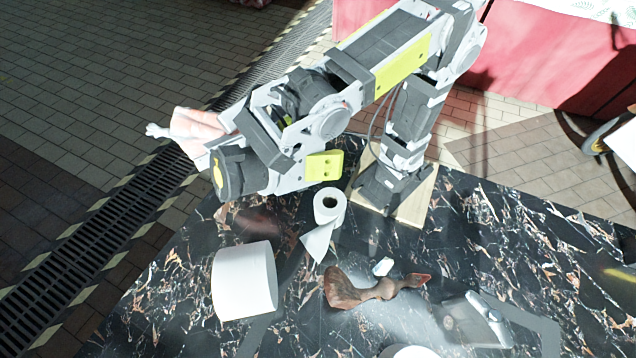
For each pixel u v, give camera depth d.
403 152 0.505
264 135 0.267
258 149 0.266
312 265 0.574
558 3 1.542
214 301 0.426
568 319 0.510
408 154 0.503
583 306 0.522
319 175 0.329
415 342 0.491
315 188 0.687
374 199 0.640
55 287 1.345
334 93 0.261
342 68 0.278
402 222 0.630
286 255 0.587
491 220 0.630
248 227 0.626
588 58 1.682
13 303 1.311
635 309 0.518
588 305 0.523
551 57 1.766
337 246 0.598
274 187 0.298
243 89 2.229
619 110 1.816
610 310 0.518
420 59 0.287
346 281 0.499
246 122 0.281
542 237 0.605
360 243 0.601
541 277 0.555
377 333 0.500
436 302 0.529
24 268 1.380
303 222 0.632
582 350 0.481
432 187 0.669
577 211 0.642
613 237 0.603
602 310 0.518
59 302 1.286
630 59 1.596
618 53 1.602
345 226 0.625
